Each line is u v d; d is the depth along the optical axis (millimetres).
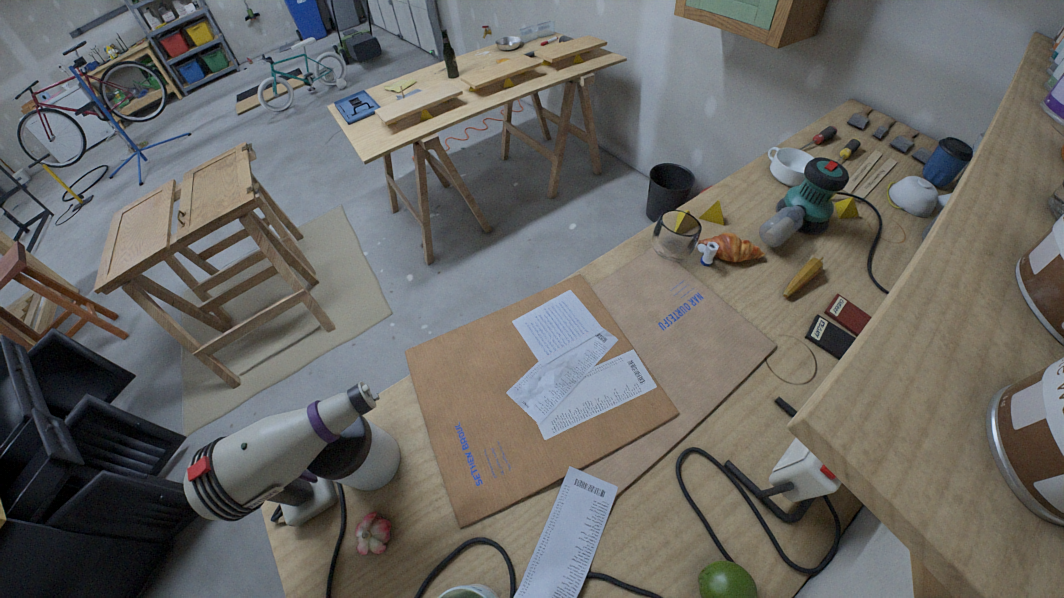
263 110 3651
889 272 657
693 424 524
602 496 476
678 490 475
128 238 1245
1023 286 173
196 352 1420
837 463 145
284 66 4580
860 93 1083
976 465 125
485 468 513
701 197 829
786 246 721
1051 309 152
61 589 755
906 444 137
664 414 534
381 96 1704
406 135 1430
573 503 476
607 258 739
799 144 942
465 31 3219
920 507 121
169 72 4478
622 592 407
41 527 708
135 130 4105
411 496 498
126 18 3766
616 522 458
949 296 180
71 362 1314
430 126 1455
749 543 422
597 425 533
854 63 1049
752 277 681
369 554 451
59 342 1249
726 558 412
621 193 2211
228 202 1294
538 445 523
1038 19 575
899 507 123
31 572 675
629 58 1895
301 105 3565
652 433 522
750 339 598
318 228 2261
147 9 3779
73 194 2909
